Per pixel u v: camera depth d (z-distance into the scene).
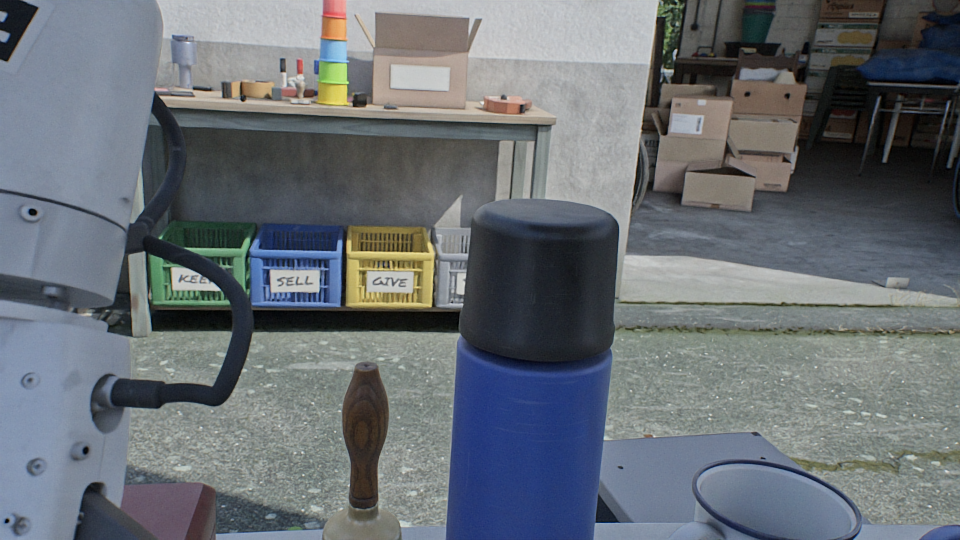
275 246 3.147
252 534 0.577
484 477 0.411
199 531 0.448
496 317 0.389
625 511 1.124
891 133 7.386
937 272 4.099
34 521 0.271
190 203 3.139
